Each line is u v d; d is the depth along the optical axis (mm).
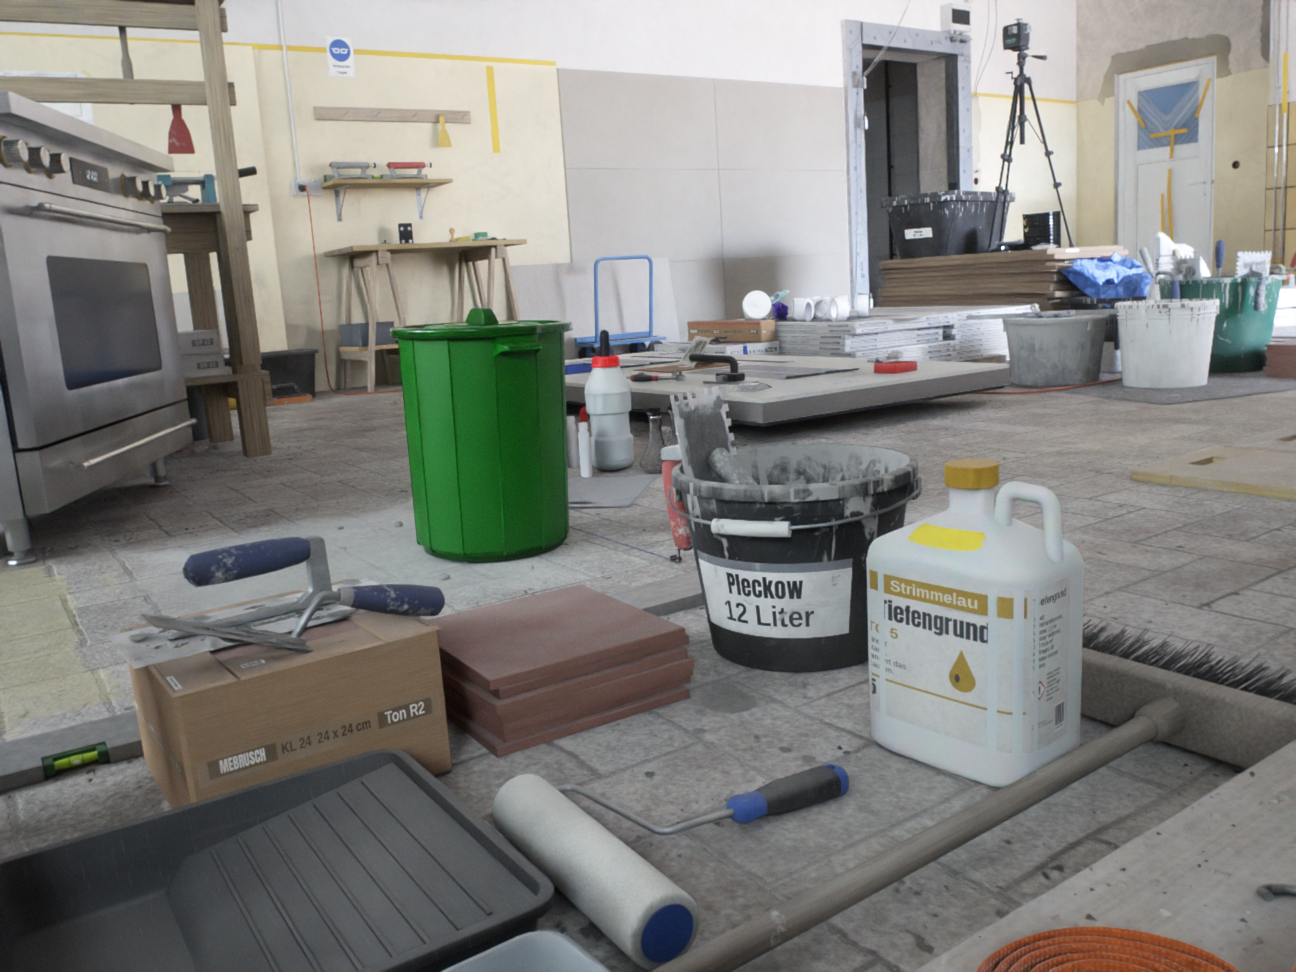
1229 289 3852
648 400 3347
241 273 3254
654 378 3586
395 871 780
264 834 865
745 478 1346
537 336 1788
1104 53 8953
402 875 773
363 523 2259
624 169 6751
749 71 7219
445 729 1034
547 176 6466
